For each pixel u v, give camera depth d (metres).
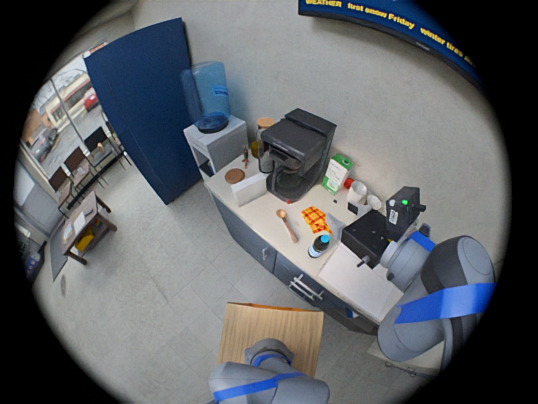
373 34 0.318
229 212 0.940
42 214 1.278
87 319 0.920
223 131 1.023
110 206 1.894
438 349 0.282
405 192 0.194
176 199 1.934
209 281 1.413
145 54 0.728
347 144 0.772
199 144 1.011
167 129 1.321
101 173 2.296
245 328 0.529
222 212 1.084
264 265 1.317
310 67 0.614
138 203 1.913
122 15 0.786
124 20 0.893
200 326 1.166
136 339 0.977
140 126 1.093
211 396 0.724
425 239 0.185
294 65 0.657
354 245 0.272
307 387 0.173
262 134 0.607
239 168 0.943
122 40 0.503
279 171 0.686
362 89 0.529
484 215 0.285
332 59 0.518
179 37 0.813
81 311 0.951
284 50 0.621
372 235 0.261
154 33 0.645
